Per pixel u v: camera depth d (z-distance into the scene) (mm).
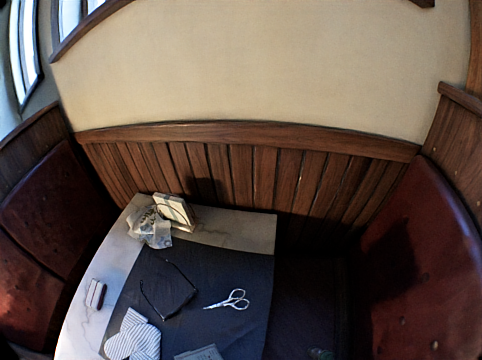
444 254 138
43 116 323
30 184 269
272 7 213
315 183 460
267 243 460
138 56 299
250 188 515
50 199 373
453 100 153
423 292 152
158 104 384
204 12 231
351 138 335
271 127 359
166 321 270
